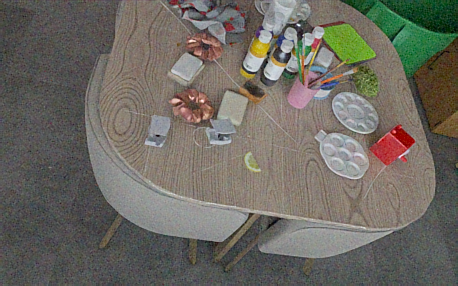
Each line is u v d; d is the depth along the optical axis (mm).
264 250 1264
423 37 1742
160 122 966
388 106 1369
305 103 1205
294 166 1091
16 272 1405
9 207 1519
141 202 1028
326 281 1758
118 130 981
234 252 1699
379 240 1971
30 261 1438
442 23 2074
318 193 1065
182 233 1184
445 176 2386
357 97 1331
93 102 1043
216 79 1184
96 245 1540
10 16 2035
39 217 1532
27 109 1772
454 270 2013
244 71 1211
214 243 1658
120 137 971
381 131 1285
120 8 1304
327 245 1172
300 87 1155
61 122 1788
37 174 1623
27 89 1829
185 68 1114
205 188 966
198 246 1665
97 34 2151
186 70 1111
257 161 1061
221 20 1283
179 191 939
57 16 2134
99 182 1163
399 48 1807
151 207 1032
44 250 1473
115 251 1549
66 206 1587
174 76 1115
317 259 1805
